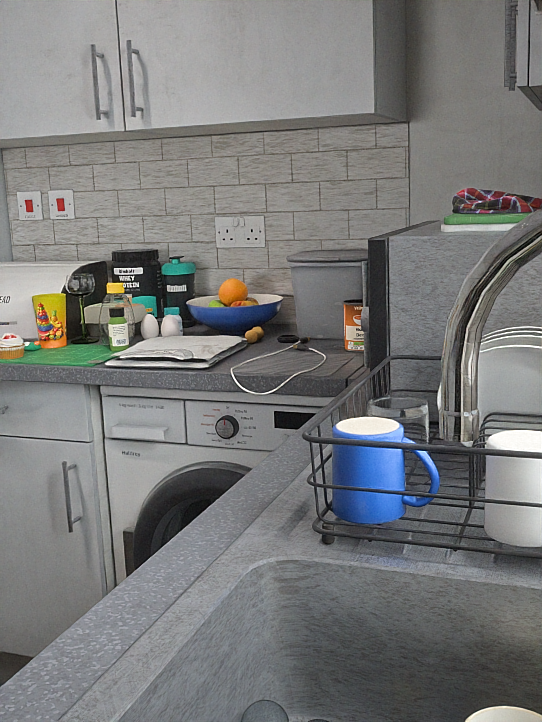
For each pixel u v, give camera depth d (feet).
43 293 7.200
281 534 3.015
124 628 2.412
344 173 7.114
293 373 5.552
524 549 2.841
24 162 8.203
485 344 3.241
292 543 2.967
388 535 2.999
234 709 2.610
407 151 6.894
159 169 7.710
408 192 6.958
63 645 2.335
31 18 6.682
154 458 6.310
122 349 6.532
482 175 6.756
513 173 6.671
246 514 3.212
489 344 3.240
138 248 7.952
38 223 8.287
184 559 2.845
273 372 5.611
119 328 6.494
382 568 2.718
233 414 5.985
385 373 4.216
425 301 4.069
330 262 6.511
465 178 6.807
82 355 6.436
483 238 3.914
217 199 7.569
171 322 6.863
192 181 7.619
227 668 2.573
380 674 2.767
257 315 6.840
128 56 6.299
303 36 5.953
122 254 7.493
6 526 6.763
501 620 2.599
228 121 6.276
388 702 2.770
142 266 7.500
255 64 6.116
